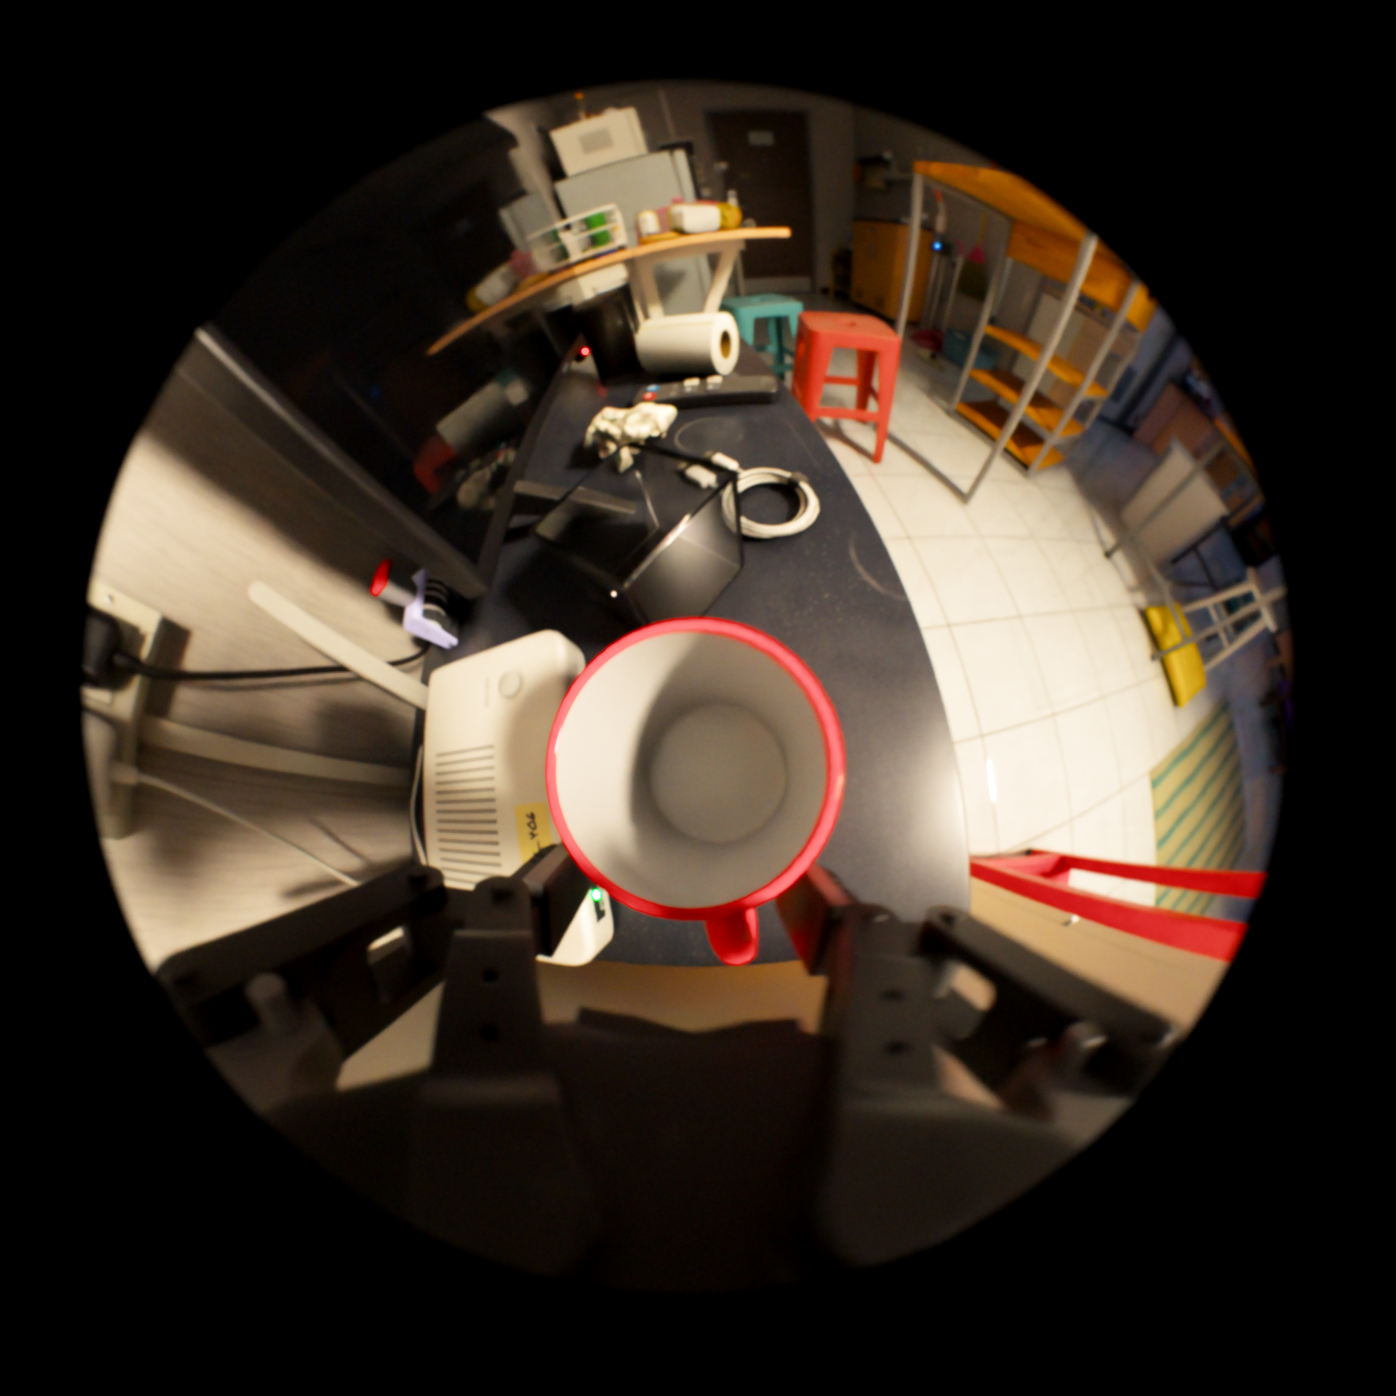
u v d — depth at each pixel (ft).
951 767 0.458
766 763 0.522
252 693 0.317
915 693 0.509
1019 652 1.992
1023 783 1.717
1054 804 1.574
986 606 2.171
